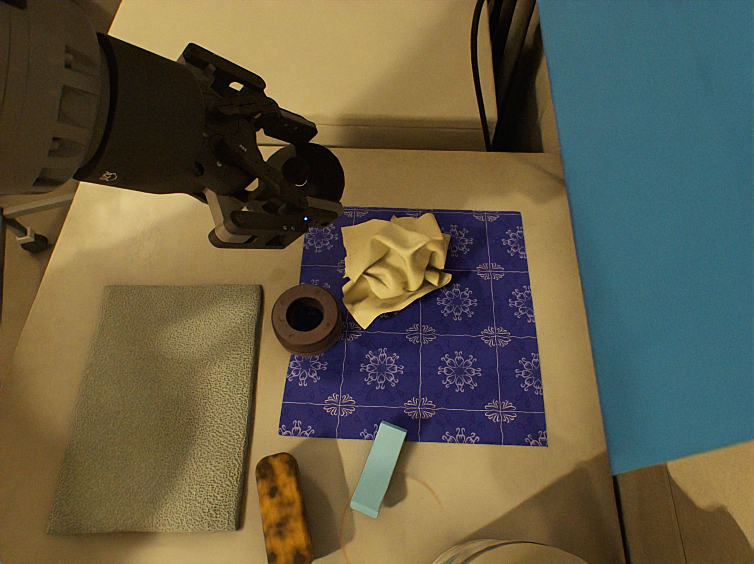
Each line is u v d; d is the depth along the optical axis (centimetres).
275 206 33.9
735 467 30.6
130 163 24.9
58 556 43.3
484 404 48.8
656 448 12.9
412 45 72.3
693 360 11.5
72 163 22.4
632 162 14.8
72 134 21.4
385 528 44.1
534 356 51.0
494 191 60.5
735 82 10.2
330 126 68.3
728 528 31.1
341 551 43.3
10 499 45.4
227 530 43.3
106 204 60.1
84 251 57.2
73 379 50.4
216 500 44.2
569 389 49.5
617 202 15.7
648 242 13.7
